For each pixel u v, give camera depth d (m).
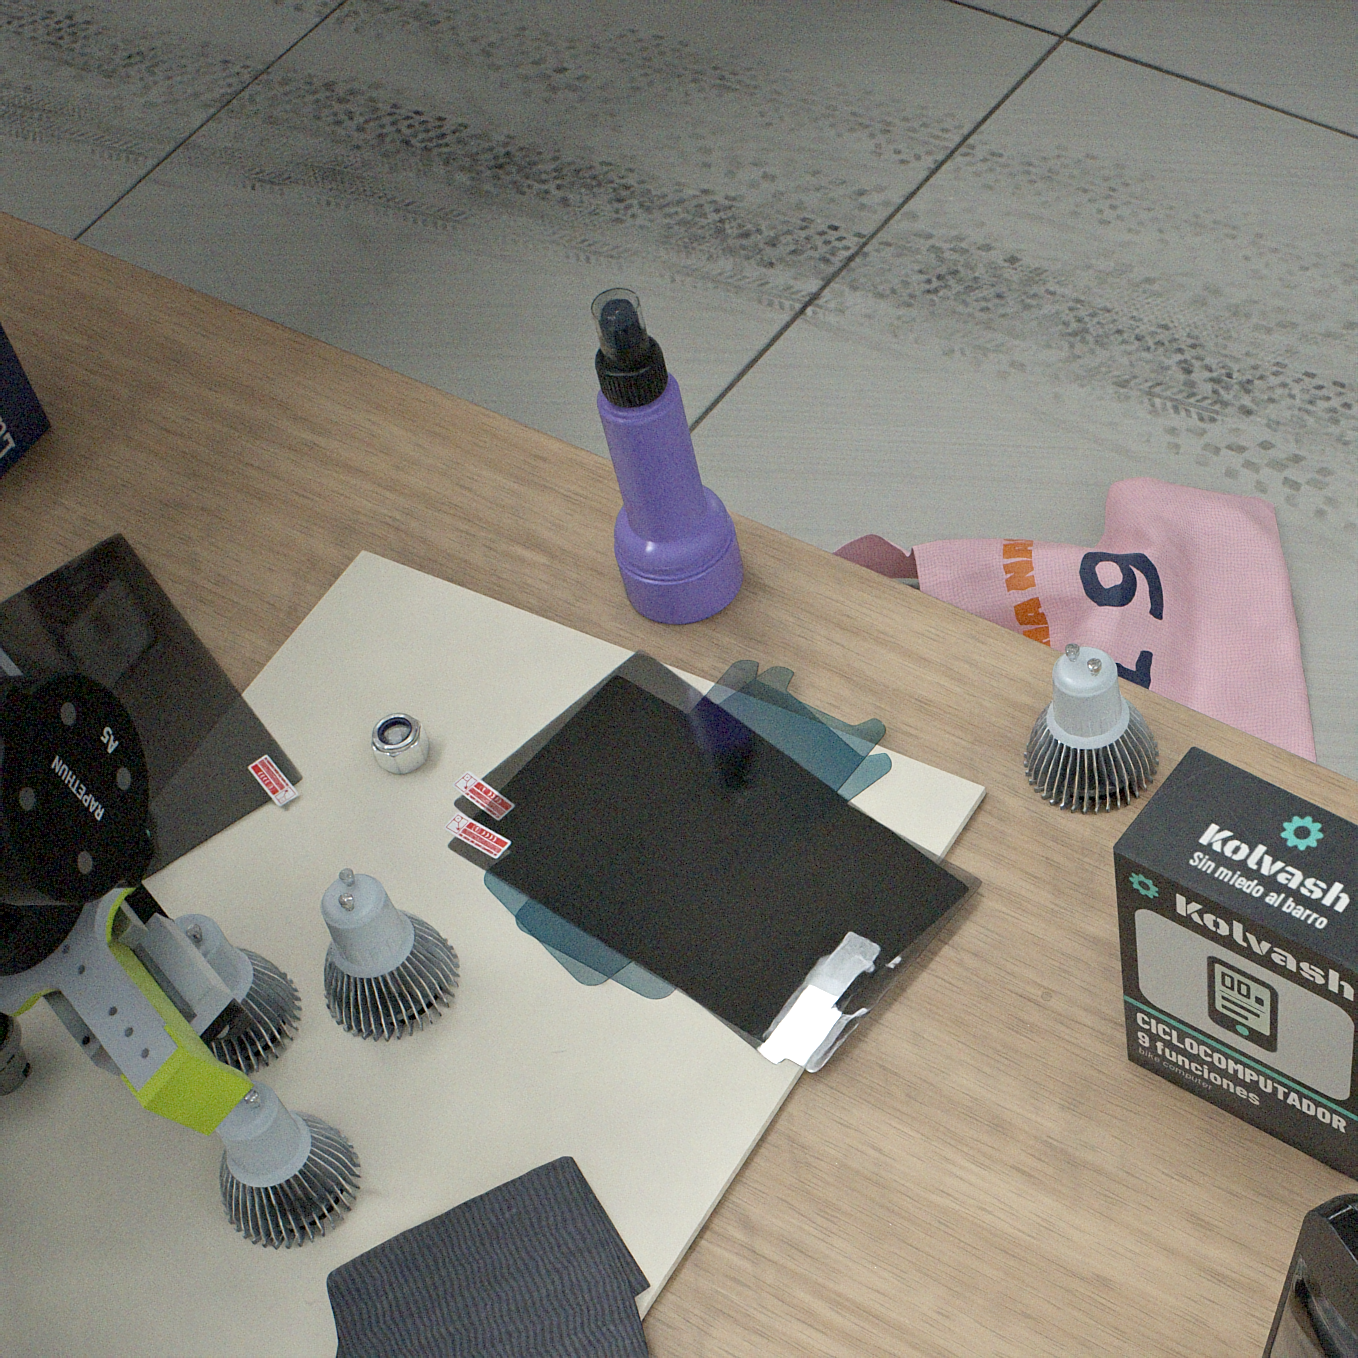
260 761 0.943
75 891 0.677
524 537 1.002
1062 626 1.695
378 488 1.018
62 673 0.669
